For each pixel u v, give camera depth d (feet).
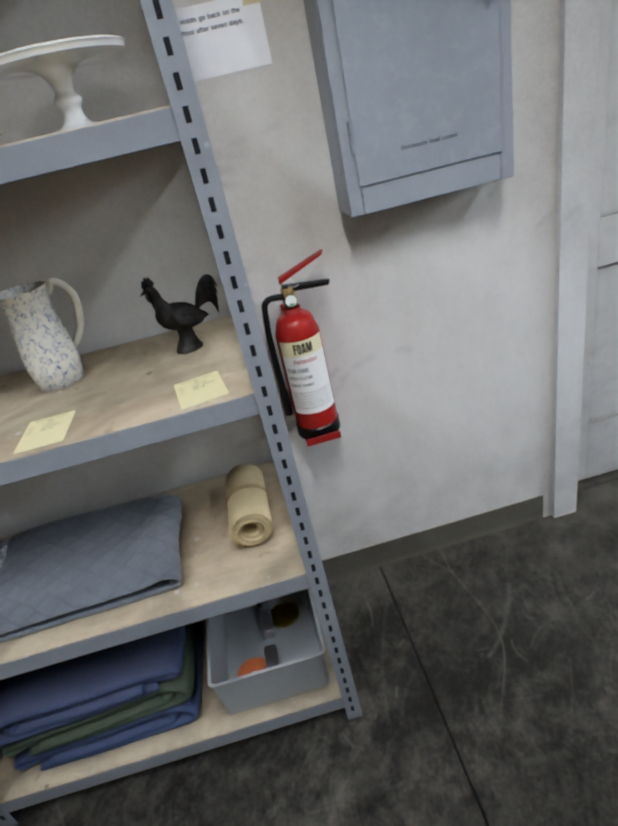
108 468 4.776
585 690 4.351
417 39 3.362
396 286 4.490
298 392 4.328
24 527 4.894
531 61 3.901
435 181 3.785
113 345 4.289
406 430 5.164
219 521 4.365
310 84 3.717
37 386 3.799
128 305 4.170
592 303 5.309
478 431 5.323
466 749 4.161
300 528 3.492
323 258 4.276
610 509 5.922
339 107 3.468
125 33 3.409
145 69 3.512
